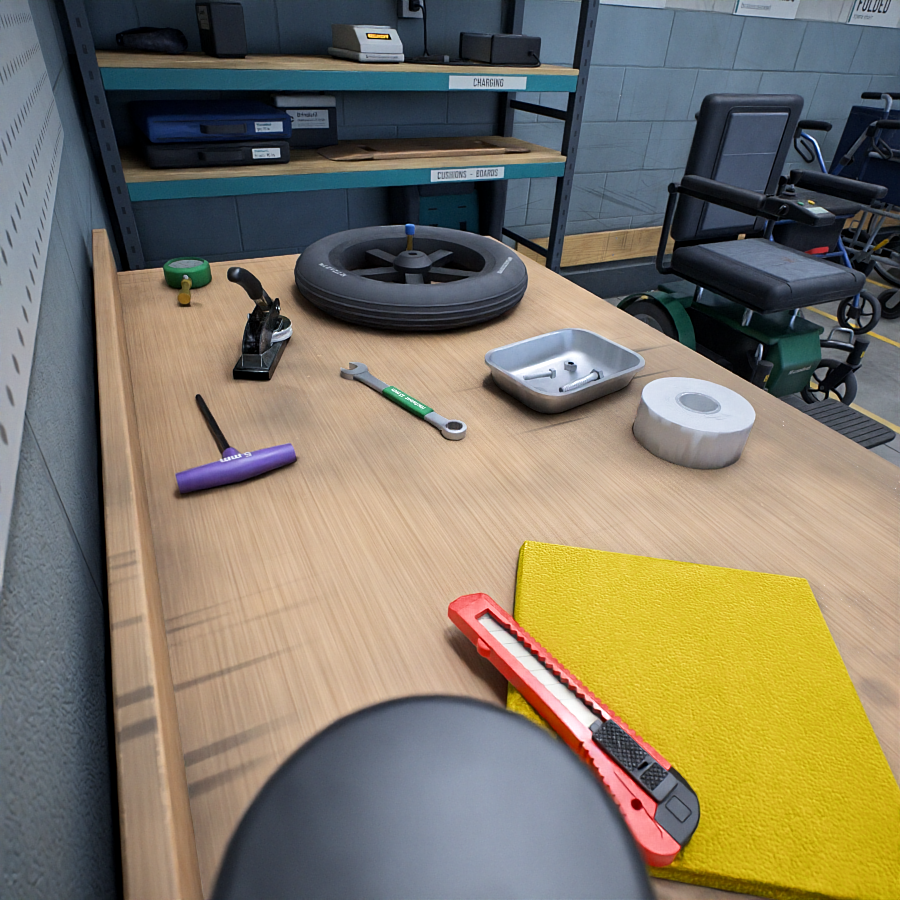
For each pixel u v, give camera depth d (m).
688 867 0.258
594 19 1.832
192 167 1.636
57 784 0.207
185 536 0.430
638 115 2.613
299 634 0.366
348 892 0.079
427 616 0.381
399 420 0.567
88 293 0.712
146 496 0.452
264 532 0.437
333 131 1.942
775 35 2.699
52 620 0.248
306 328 0.726
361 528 0.445
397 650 0.360
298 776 0.091
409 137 2.245
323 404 0.585
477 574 0.412
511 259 0.804
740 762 0.296
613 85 2.488
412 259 0.799
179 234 2.081
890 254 3.095
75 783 0.226
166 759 0.245
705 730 0.309
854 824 0.274
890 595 0.412
